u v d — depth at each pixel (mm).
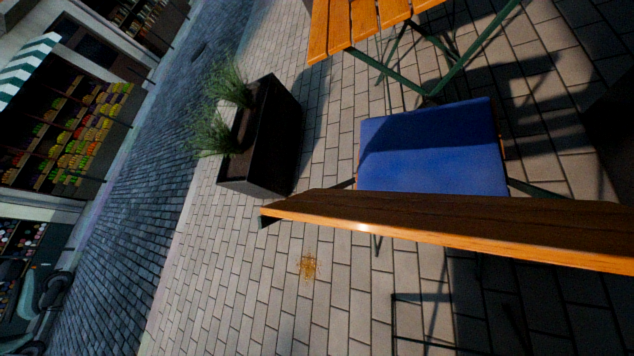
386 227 190
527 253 133
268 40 2429
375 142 564
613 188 566
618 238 127
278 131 1256
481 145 417
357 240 951
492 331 606
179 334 1408
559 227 153
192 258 1654
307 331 925
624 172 520
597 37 706
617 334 474
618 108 516
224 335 1182
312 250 1065
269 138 1172
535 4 873
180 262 1734
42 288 3567
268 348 999
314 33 553
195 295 1463
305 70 1728
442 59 1042
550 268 585
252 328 1094
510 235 148
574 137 655
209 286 1413
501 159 394
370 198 303
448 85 974
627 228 140
